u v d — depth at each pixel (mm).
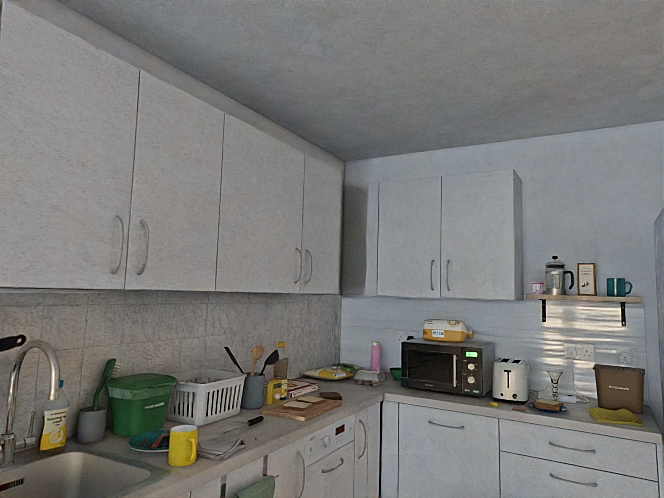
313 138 3008
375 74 2113
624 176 2637
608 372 2338
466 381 2487
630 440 2008
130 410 1664
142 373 1854
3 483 1354
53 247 1302
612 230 2637
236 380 1978
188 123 1738
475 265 2658
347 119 2664
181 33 1832
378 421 2504
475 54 1921
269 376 2636
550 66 2009
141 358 1908
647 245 2553
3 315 1481
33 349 1554
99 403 1749
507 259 2579
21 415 1521
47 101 1300
